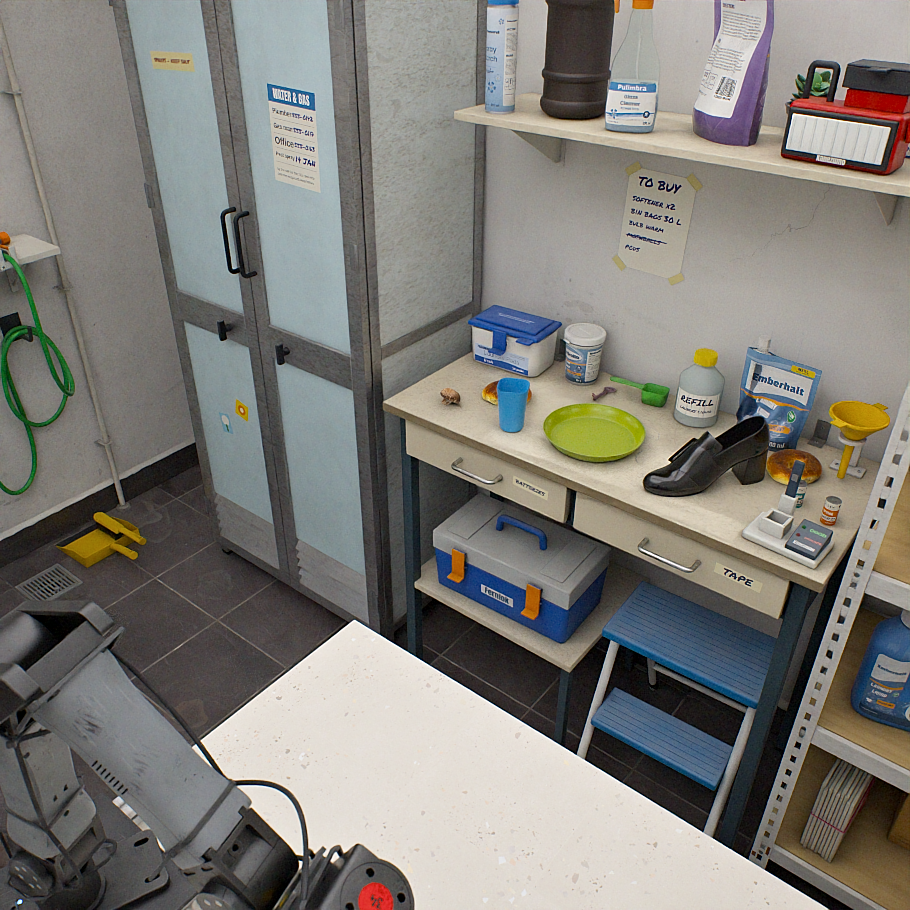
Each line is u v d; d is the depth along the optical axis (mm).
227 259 1950
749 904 931
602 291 1921
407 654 1240
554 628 1957
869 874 1708
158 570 2680
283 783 1058
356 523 2172
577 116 1575
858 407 1579
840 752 1542
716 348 1805
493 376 1974
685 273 1775
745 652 1790
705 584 1544
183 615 2511
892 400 1621
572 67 1531
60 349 2601
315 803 1034
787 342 1702
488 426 1785
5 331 2444
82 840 815
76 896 854
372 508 2086
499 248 2050
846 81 1251
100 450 2840
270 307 2007
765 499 1568
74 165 2439
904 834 1736
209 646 2406
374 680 1198
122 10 1866
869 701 1548
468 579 2064
